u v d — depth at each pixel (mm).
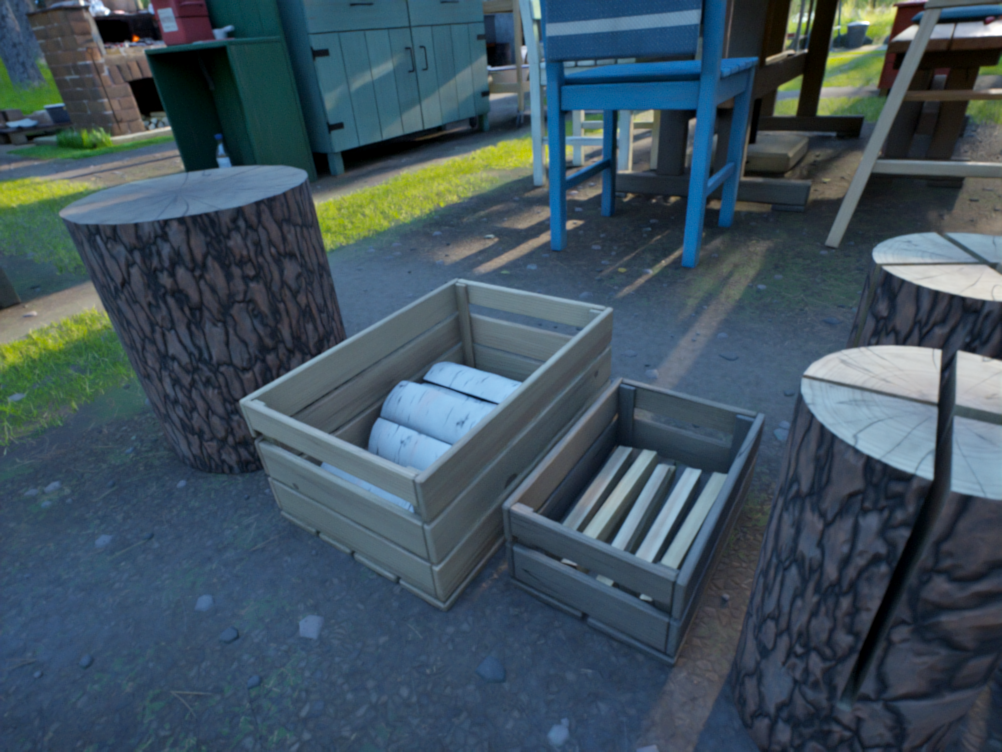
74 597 715
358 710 566
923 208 1747
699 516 689
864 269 1388
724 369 1050
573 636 616
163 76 2735
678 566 629
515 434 685
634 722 535
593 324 803
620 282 1438
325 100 2706
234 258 746
